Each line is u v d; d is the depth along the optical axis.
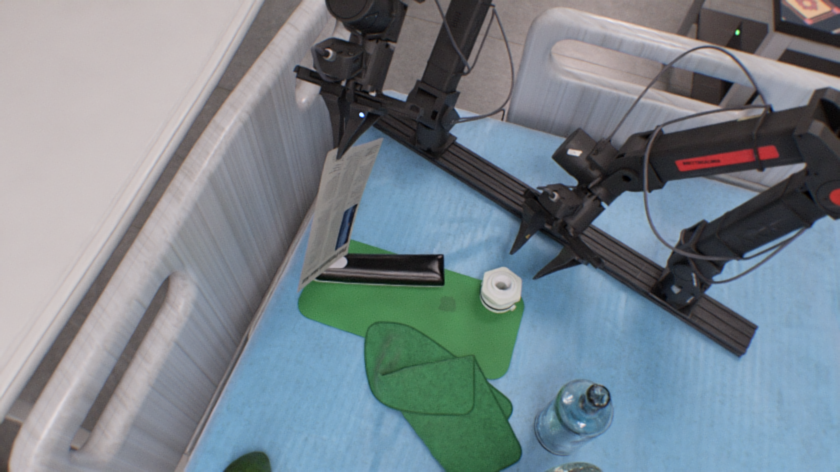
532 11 2.291
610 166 0.799
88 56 0.822
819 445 0.848
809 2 1.133
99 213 0.687
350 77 0.624
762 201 0.711
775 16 1.138
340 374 0.879
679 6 2.346
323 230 0.798
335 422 0.842
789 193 0.661
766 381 0.894
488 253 0.996
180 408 0.838
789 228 0.689
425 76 0.949
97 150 0.735
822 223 1.055
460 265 0.982
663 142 0.750
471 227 1.021
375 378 0.860
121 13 0.871
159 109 0.774
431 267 0.943
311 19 0.887
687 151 0.706
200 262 0.767
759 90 0.668
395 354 0.876
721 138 0.673
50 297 0.632
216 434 0.828
